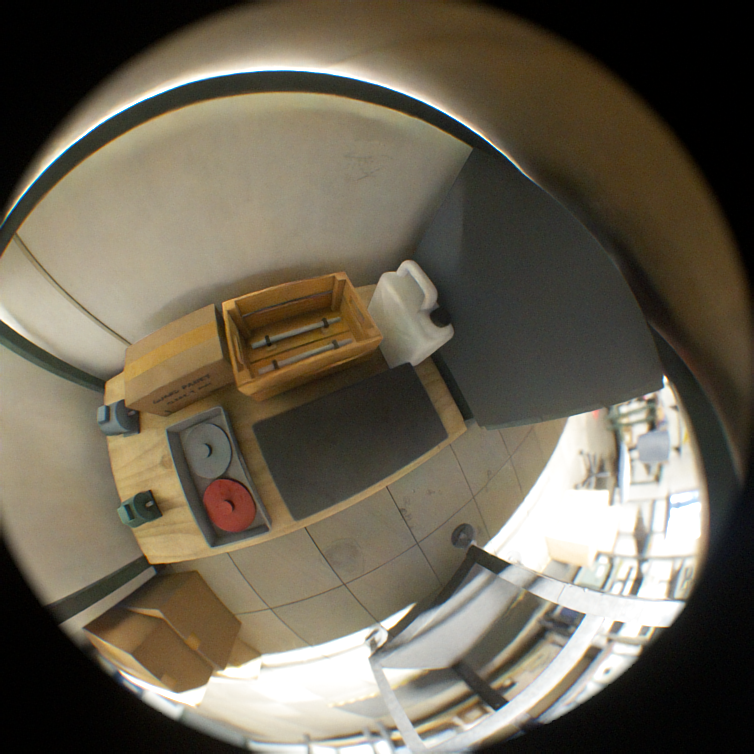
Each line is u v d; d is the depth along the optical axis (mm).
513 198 214
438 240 434
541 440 902
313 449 329
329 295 547
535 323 305
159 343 296
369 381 401
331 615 375
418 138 225
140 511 202
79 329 154
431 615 303
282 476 298
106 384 312
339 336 578
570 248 175
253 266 428
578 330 222
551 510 746
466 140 195
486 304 400
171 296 340
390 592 462
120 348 317
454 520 628
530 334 324
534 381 347
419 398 416
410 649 220
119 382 338
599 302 167
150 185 100
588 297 183
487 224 297
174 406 361
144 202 117
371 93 94
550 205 163
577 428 1091
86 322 166
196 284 366
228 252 347
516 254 278
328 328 563
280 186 263
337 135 193
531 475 796
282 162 213
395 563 520
